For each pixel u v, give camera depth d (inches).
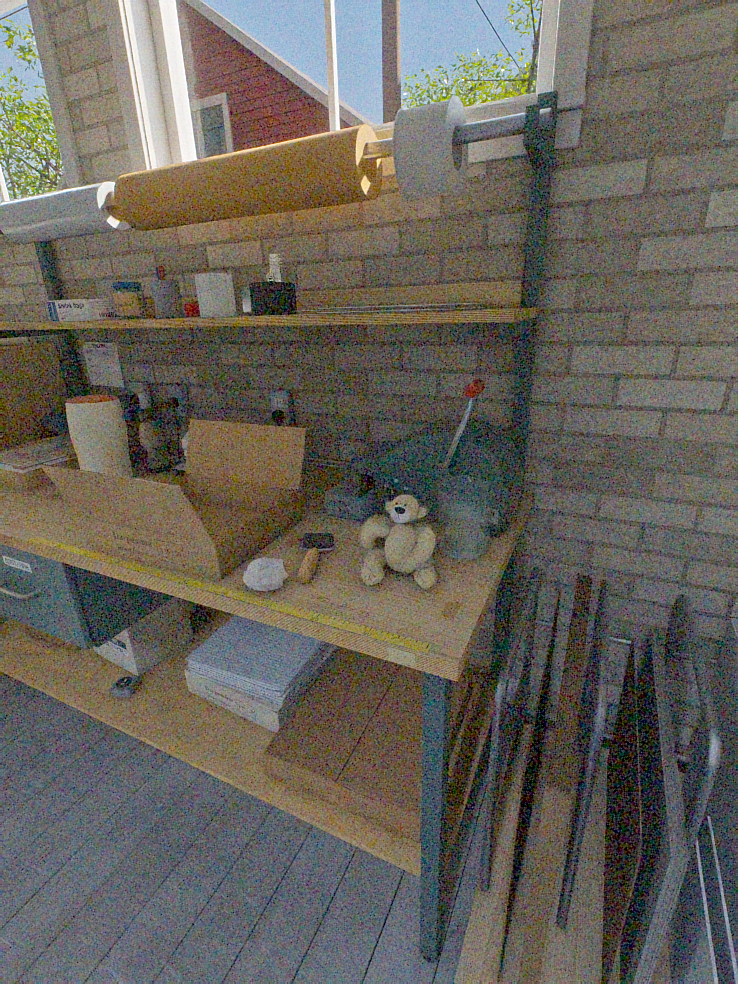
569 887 40.02
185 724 54.88
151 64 58.12
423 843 37.12
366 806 43.32
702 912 33.80
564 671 37.39
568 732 32.30
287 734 49.19
